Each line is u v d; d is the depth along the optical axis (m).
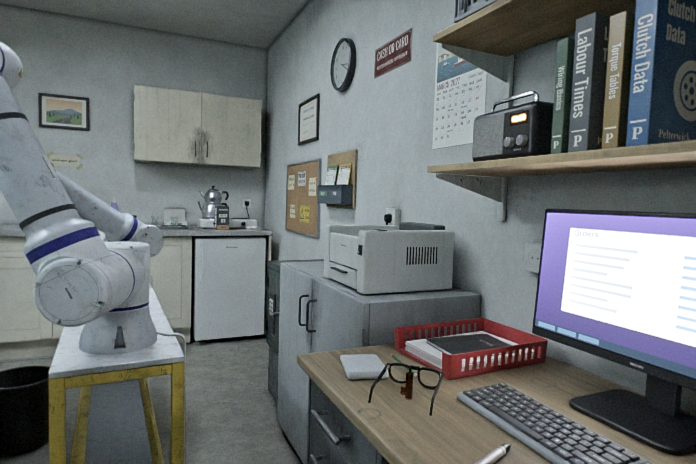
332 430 1.105
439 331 1.510
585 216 1.036
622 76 0.832
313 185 3.053
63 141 3.601
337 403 0.999
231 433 2.256
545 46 1.329
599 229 1.002
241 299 3.676
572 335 1.044
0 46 1.112
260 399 2.648
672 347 0.851
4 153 1.007
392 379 1.086
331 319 1.629
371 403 0.969
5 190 1.019
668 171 1.019
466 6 1.214
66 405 2.498
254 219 4.277
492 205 1.527
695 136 0.845
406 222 1.827
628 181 1.102
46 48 3.511
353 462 0.996
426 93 1.879
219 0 3.196
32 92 3.494
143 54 3.791
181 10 3.389
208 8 3.337
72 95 3.603
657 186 1.041
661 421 0.902
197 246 3.505
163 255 3.431
